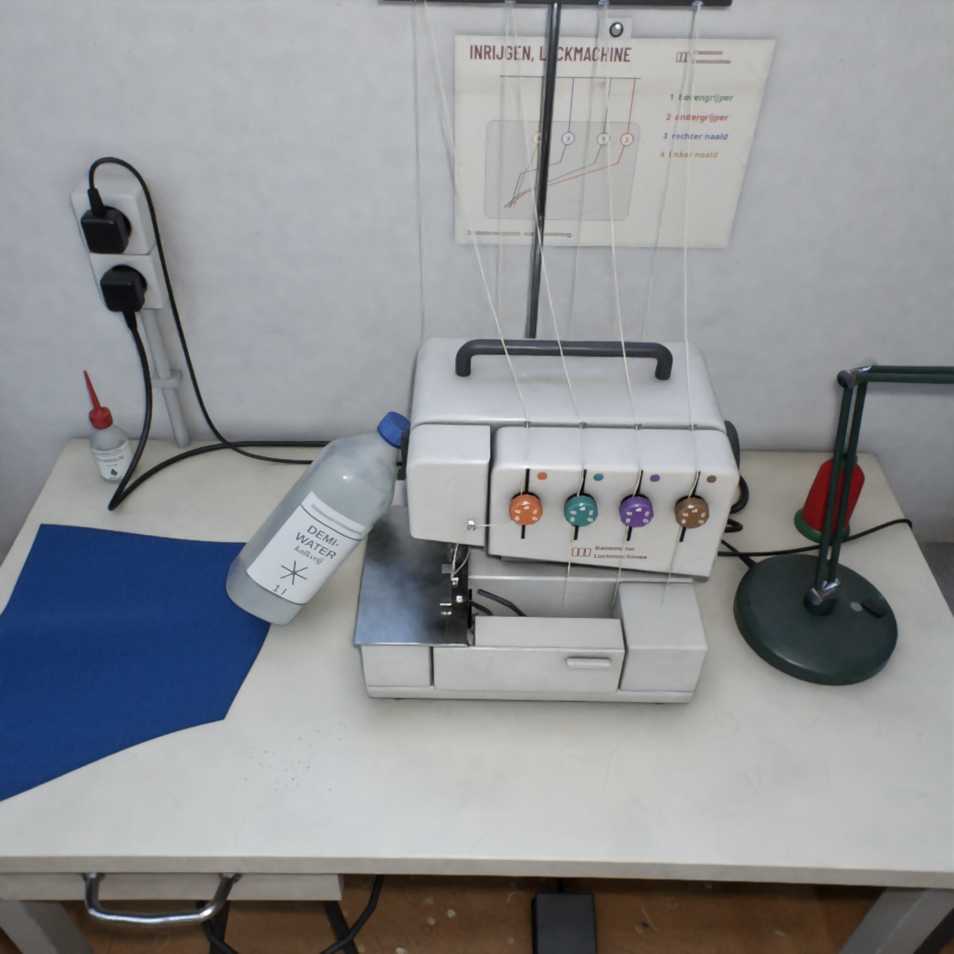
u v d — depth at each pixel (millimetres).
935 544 1258
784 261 1002
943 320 1053
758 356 1088
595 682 855
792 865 784
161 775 834
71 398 1141
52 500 1094
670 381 807
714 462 735
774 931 1475
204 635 947
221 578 1006
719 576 1022
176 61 865
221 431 1176
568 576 885
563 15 834
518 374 811
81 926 1465
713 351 1084
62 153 927
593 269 1010
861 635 931
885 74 869
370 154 923
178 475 1130
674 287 1025
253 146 919
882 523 1089
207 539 1051
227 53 860
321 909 1486
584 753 856
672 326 1060
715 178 931
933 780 845
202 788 825
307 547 883
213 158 928
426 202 958
